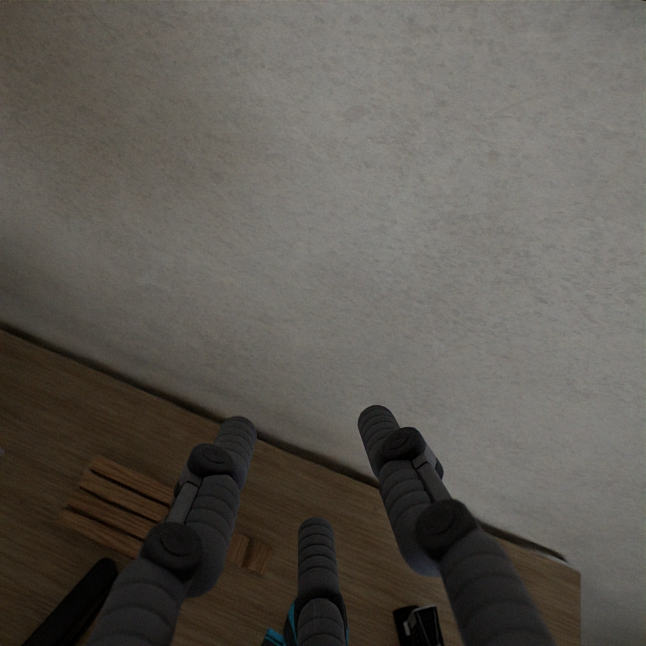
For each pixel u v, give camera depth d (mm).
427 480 127
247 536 548
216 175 297
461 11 182
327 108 234
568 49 179
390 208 269
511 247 260
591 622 813
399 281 314
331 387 465
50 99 296
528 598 84
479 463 481
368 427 170
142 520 514
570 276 261
